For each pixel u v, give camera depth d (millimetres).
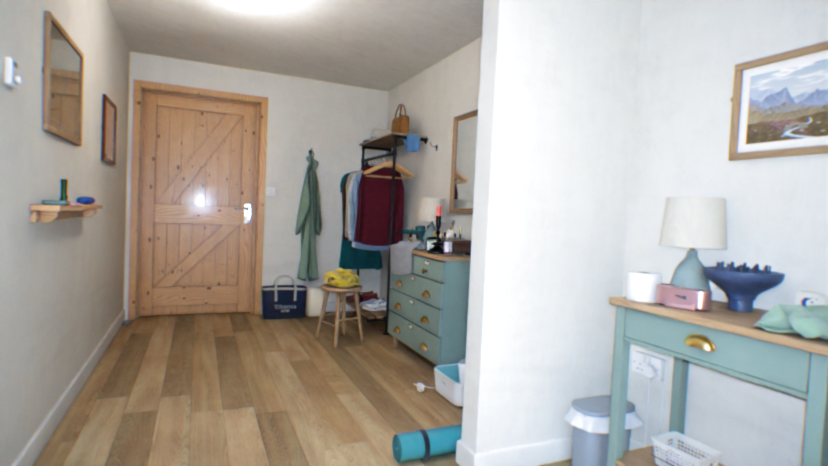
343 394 2801
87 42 2672
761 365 1342
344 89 4986
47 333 2108
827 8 1548
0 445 1628
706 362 1489
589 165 2139
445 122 3954
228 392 2747
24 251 1799
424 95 4343
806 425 1238
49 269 2109
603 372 2239
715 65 1882
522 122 1984
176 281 4526
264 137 4679
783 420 1631
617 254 2235
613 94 2173
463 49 3713
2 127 1566
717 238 1708
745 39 1780
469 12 3070
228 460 2018
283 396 2727
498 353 1997
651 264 2122
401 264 3510
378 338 4069
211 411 2486
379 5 3028
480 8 3003
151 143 4380
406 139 4241
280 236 4805
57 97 2112
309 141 4871
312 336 4034
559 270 2103
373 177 4406
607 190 2189
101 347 3253
